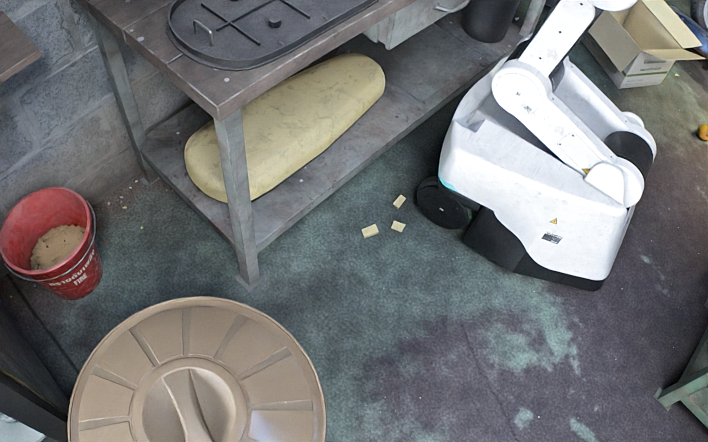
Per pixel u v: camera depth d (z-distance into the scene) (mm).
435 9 1266
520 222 1482
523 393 1515
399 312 1612
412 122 1706
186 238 1690
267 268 1656
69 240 1536
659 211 1834
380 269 1672
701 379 1310
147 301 1590
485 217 1543
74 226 1558
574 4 1095
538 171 1396
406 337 1578
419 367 1539
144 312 1041
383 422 1466
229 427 911
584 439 1458
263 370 968
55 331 1532
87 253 1388
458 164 1440
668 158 1958
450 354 1560
